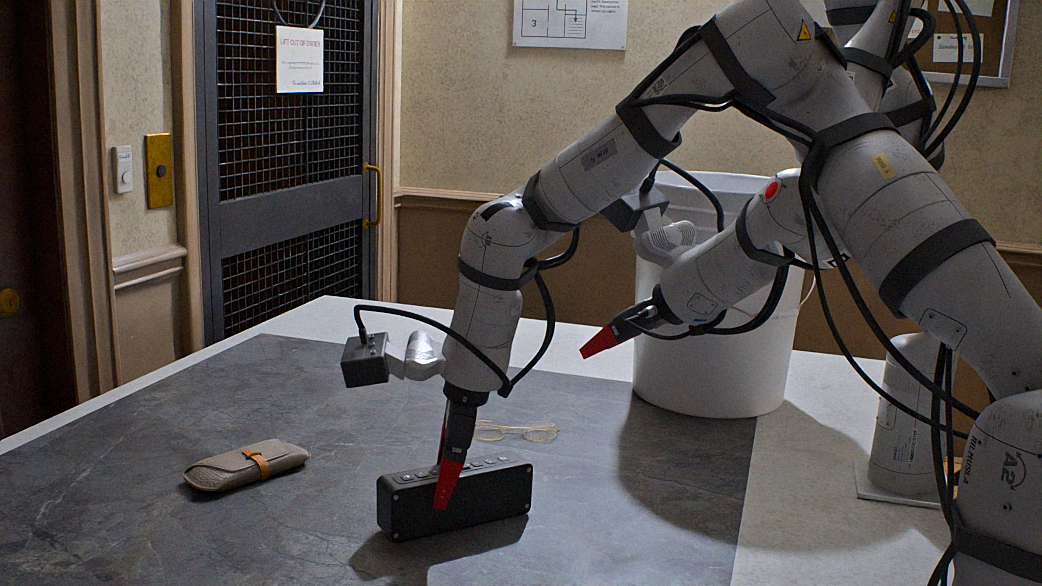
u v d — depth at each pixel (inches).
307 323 75.51
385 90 99.72
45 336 60.45
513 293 36.72
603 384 63.26
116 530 40.38
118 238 63.54
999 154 86.46
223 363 64.41
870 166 26.89
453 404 39.22
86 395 61.88
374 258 103.89
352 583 37.31
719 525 43.47
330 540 40.72
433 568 38.79
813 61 30.24
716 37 30.50
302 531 41.39
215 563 38.20
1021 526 22.03
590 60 97.19
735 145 94.60
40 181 57.39
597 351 40.87
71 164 57.90
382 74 99.12
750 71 29.93
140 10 62.32
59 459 47.36
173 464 47.63
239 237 78.26
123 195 63.46
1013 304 24.63
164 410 55.09
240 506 43.44
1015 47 83.62
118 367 63.81
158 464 47.52
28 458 47.23
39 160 57.02
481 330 37.48
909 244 25.53
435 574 38.32
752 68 29.86
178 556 38.55
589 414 57.52
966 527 23.71
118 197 62.99
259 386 60.09
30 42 55.07
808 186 28.54
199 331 73.16
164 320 69.65
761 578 38.78
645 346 59.27
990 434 22.69
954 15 31.99
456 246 107.32
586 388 62.32
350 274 103.61
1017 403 22.14
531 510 44.46
